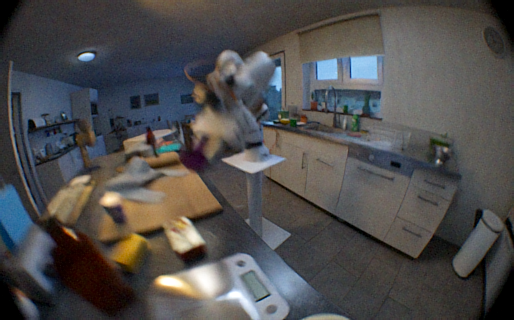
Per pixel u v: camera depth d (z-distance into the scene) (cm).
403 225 83.1
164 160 70.4
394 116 120.1
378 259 91.6
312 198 171.6
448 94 62.2
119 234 28.2
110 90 371.8
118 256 20.7
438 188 58.3
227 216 42.0
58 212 26.4
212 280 21.6
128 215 36.0
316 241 128.3
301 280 22.6
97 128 296.2
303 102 226.2
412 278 58.7
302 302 18.3
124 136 444.5
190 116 554.6
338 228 139.6
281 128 189.8
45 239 10.3
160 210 40.2
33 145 77.2
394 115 119.8
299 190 188.2
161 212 39.4
